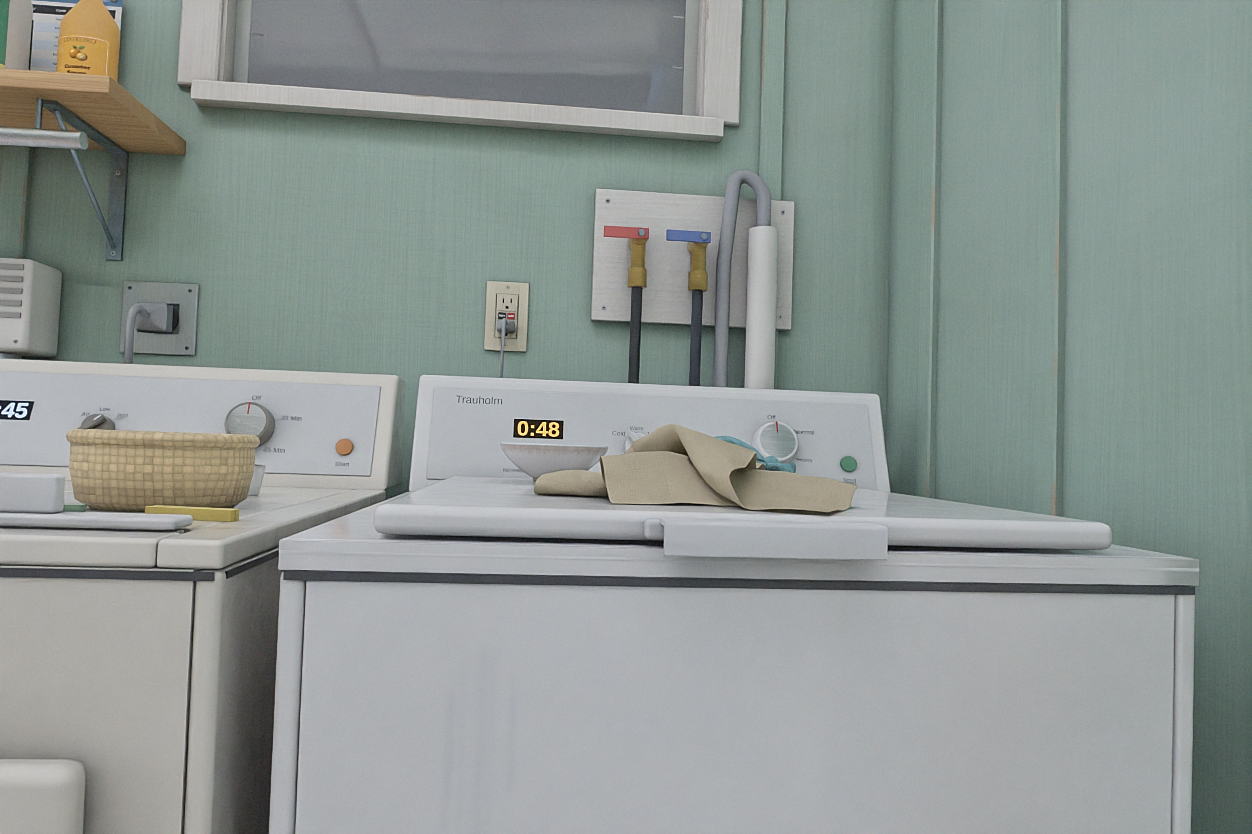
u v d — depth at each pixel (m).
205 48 1.309
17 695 0.528
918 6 1.348
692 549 0.563
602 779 0.575
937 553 0.612
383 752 0.560
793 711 0.590
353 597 0.562
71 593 0.534
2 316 1.193
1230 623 0.697
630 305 1.359
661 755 0.580
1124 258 0.844
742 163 1.405
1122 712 0.616
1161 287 0.791
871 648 0.598
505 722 0.569
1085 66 0.917
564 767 0.572
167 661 0.538
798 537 0.570
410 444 1.332
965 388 1.155
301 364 1.319
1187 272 0.760
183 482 0.713
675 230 1.296
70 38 1.178
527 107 1.340
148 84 1.309
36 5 1.282
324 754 0.556
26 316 1.200
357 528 0.646
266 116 1.327
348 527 0.650
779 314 1.384
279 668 0.556
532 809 0.569
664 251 1.368
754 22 1.416
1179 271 0.769
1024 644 0.610
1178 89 0.778
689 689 0.583
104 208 1.296
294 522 0.706
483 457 1.131
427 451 1.127
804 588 0.593
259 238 1.319
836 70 1.428
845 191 1.423
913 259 1.334
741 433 1.185
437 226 1.349
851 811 0.592
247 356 1.311
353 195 1.337
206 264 1.309
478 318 1.351
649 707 0.580
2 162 1.271
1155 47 0.810
